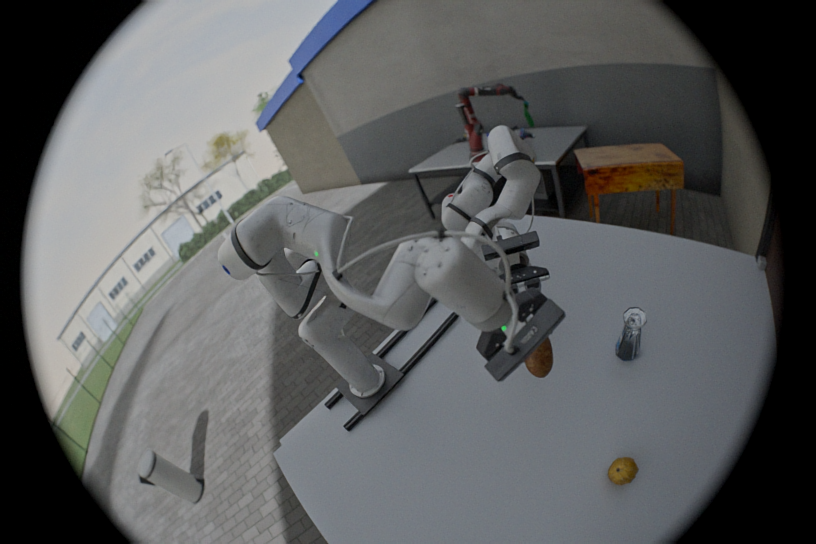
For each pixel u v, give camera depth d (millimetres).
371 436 731
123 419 3163
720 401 298
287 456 757
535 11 1841
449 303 341
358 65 4268
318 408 894
